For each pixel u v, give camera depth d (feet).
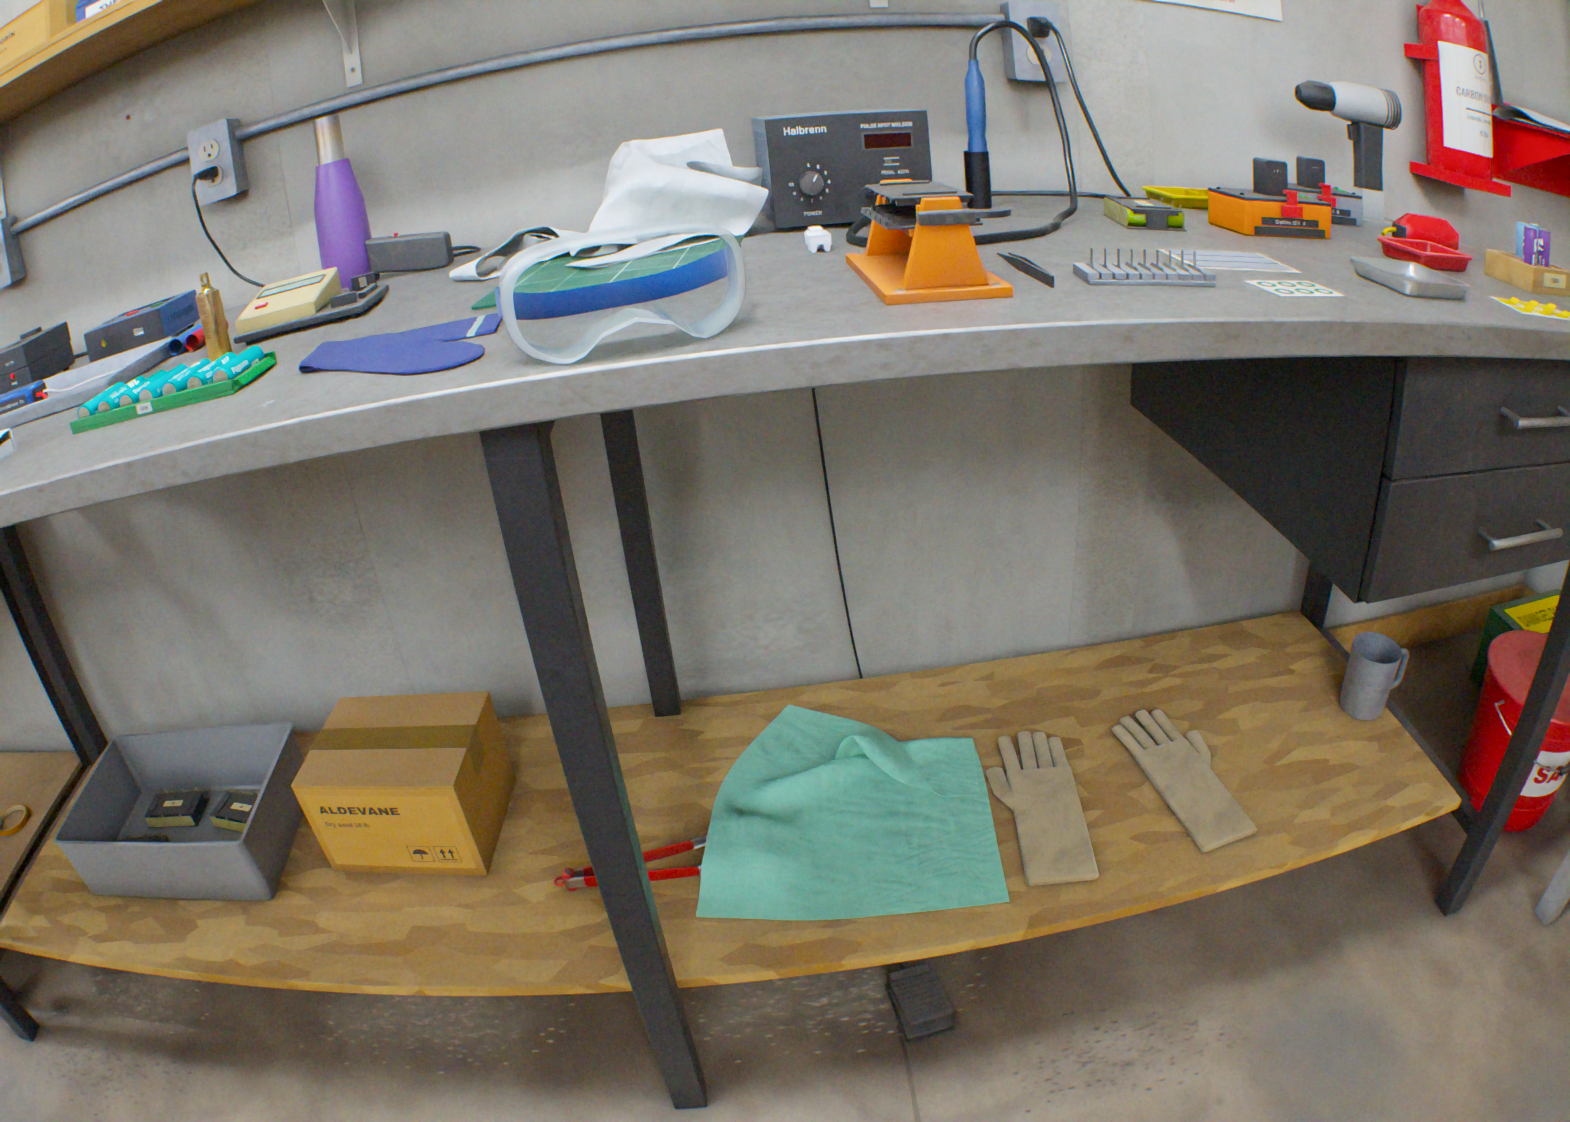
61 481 1.771
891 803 3.964
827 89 3.603
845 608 4.726
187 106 3.333
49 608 4.517
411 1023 3.705
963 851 3.652
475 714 3.952
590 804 2.450
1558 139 2.997
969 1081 3.247
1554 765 3.282
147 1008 3.639
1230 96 3.599
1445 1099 2.442
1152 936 3.730
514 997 3.850
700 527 4.548
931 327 1.789
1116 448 4.465
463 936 3.472
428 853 3.726
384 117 3.509
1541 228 2.244
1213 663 4.516
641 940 2.732
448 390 1.771
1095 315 1.810
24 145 3.233
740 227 3.041
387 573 4.561
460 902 3.644
